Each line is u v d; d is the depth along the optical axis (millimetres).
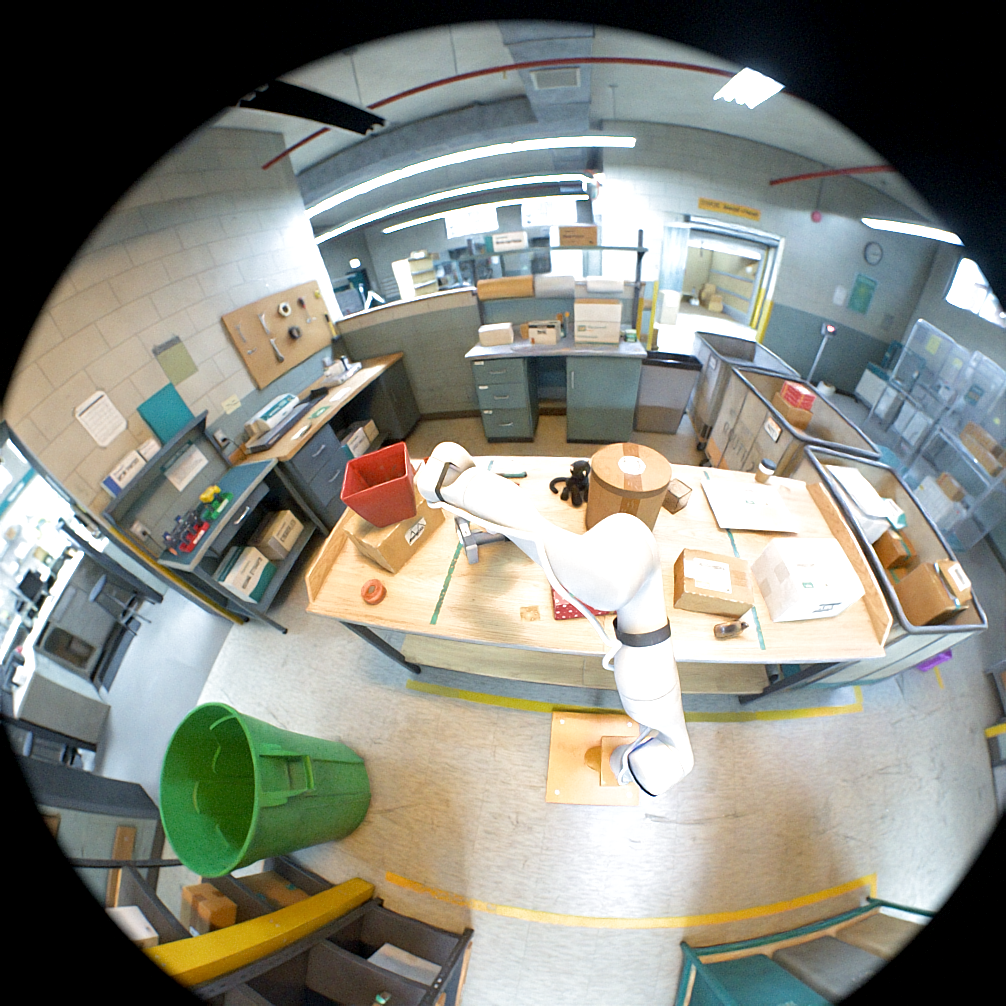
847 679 938
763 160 1327
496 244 1589
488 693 1486
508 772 1250
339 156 1444
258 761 656
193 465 1375
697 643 694
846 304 2335
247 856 495
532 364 2405
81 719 1048
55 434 474
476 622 795
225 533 1306
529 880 948
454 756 1309
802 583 602
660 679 354
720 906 741
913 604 695
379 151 1482
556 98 889
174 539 1192
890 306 1971
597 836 1040
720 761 1145
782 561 653
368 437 2742
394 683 1551
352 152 1435
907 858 506
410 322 2368
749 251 4512
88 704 1159
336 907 668
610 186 2199
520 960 714
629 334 1997
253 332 1534
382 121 778
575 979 635
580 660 1328
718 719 1264
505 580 865
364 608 853
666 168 1841
